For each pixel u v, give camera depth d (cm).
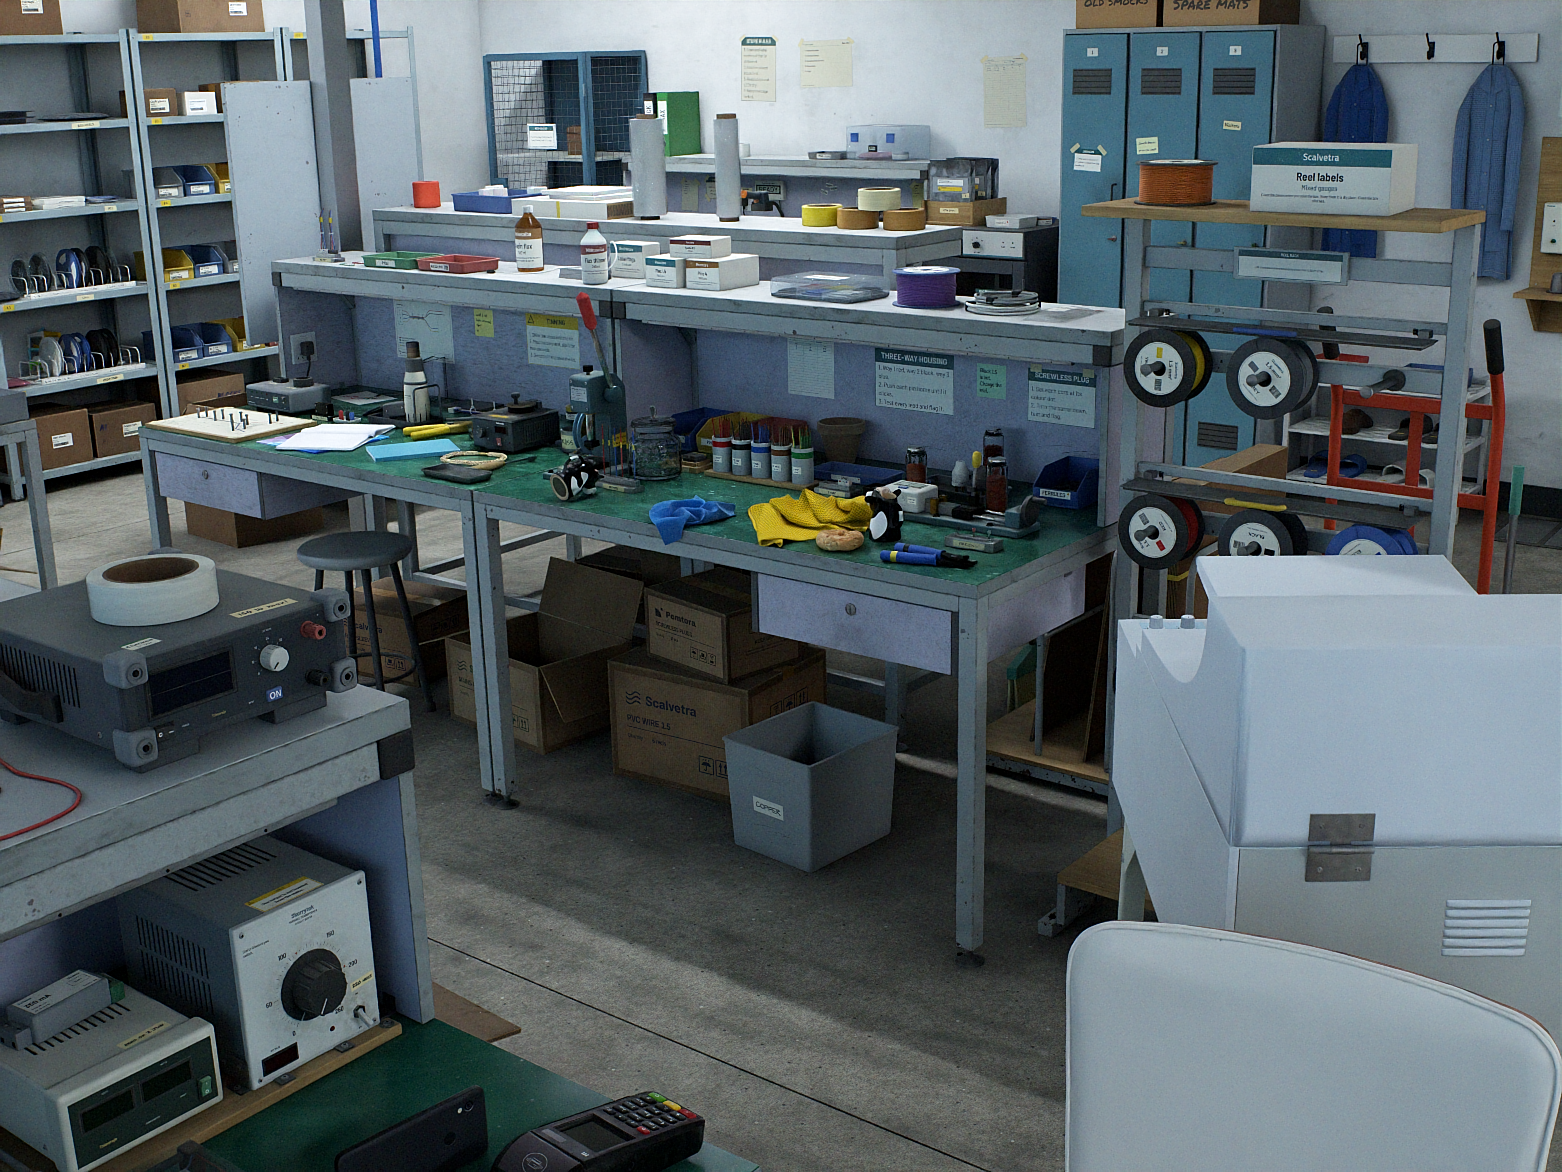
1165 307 337.9
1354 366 317.0
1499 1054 152.4
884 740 393.3
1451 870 190.7
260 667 154.9
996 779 432.3
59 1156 146.9
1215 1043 166.4
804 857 384.3
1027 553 340.7
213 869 168.5
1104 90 680.2
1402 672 184.5
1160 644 244.0
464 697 472.6
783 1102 300.2
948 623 327.8
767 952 351.0
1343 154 294.1
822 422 419.7
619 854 395.7
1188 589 394.0
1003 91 759.2
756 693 412.9
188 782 147.4
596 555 549.7
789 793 382.0
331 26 511.2
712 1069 310.6
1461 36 636.7
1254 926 193.6
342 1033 168.1
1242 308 328.5
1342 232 675.0
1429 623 190.8
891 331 378.6
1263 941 165.2
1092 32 679.5
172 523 692.0
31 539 672.8
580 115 850.1
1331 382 320.4
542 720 450.7
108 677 144.1
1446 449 310.1
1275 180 301.5
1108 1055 171.7
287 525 668.0
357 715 161.3
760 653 418.7
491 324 492.6
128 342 808.5
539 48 919.6
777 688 420.0
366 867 173.3
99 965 184.1
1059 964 343.9
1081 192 697.1
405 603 473.8
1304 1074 162.5
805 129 828.2
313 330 519.2
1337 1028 160.2
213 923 158.1
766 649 419.8
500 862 392.8
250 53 834.1
